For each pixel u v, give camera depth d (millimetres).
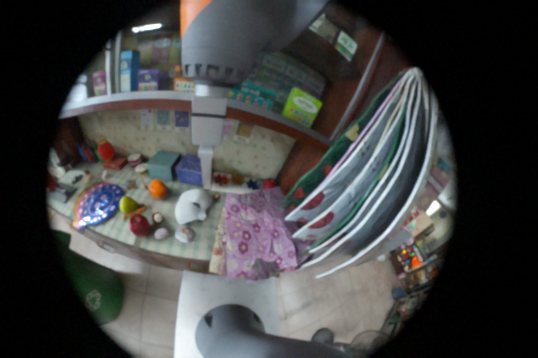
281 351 58
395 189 93
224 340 108
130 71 144
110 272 406
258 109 255
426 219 634
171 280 705
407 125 67
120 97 143
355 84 208
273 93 295
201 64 78
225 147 565
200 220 413
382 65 104
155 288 589
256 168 681
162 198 414
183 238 284
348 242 141
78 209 165
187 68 85
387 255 1677
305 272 1130
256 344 88
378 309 659
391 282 1049
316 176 226
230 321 179
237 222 327
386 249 918
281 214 429
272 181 638
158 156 458
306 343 63
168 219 364
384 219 128
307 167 465
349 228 164
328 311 758
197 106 125
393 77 93
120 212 285
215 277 340
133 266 614
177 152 541
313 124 437
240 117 262
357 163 158
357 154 145
